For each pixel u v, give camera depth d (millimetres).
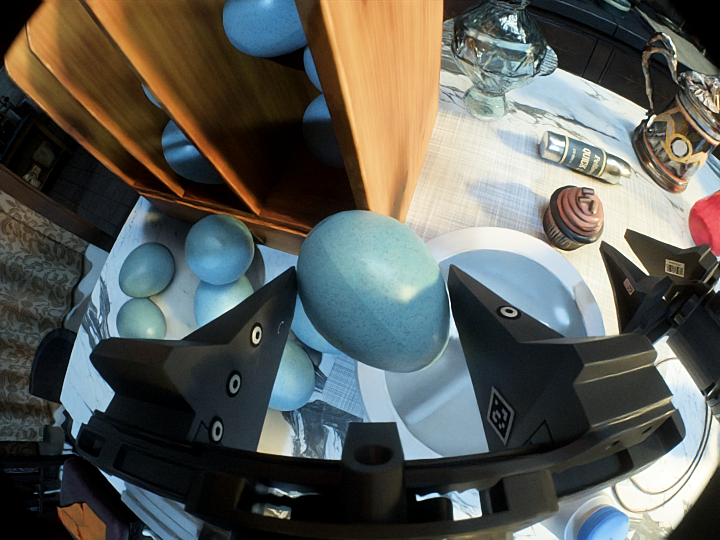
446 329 116
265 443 247
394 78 130
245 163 193
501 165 309
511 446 70
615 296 181
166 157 199
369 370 207
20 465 441
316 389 260
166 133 189
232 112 163
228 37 121
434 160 323
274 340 104
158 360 50
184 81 120
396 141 170
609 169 258
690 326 113
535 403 62
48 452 674
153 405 59
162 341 62
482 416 92
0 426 434
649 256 179
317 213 220
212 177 219
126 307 256
